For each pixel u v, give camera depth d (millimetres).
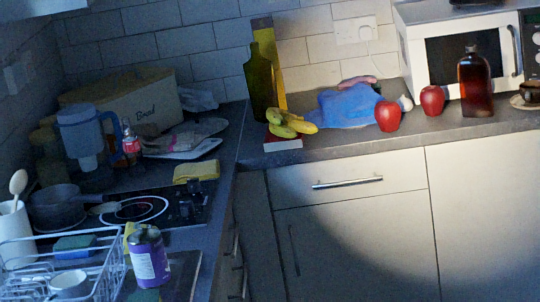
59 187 2375
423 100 2605
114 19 3051
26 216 2099
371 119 2685
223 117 2977
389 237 2677
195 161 2615
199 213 2228
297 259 2663
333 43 3062
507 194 2621
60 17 3051
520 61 2677
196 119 2867
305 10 3026
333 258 2705
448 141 2527
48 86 2922
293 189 2632
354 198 2637
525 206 2633
